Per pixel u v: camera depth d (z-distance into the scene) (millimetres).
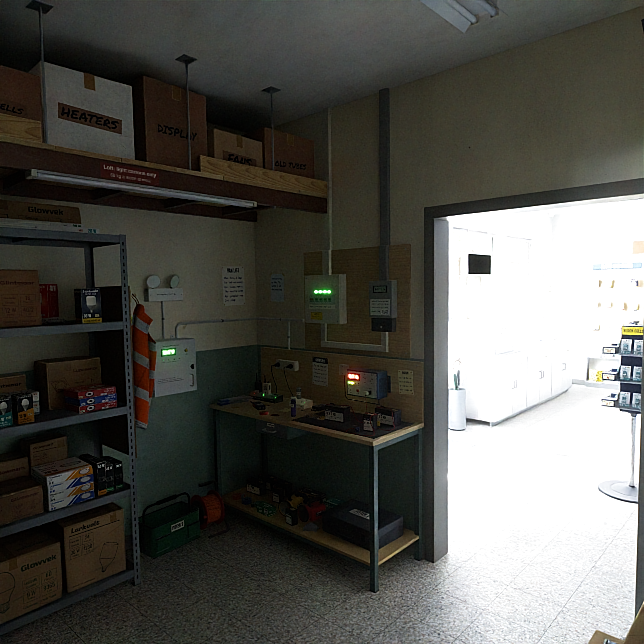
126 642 2523
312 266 3718
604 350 4138
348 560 3019
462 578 3030
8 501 2536
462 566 3161
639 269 8159
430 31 2497
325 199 3553
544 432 6024
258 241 4112
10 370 2894
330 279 3511
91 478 2824
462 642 2484
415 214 3139
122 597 2896
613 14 2367
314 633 2567
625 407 4107
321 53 2711
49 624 2670
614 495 4141
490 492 4291
